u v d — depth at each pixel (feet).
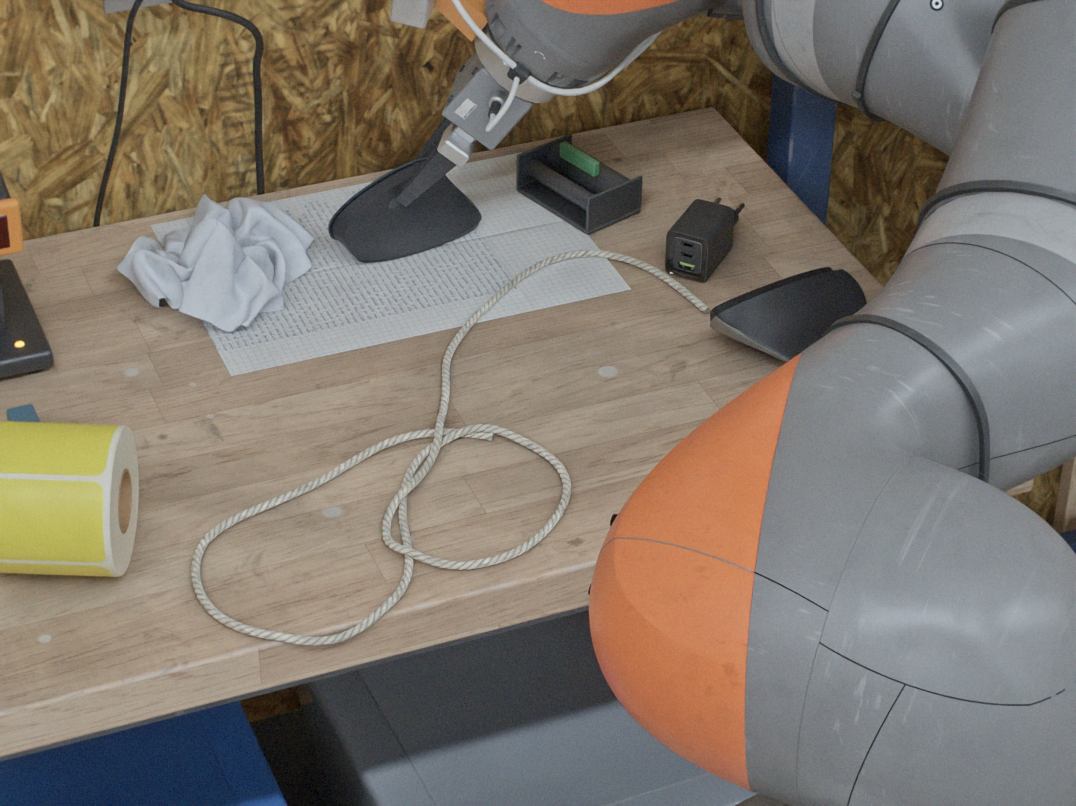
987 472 4.077
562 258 6.059
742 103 6.905
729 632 3.660
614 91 6.721
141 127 6.236
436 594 5.055
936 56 4.827
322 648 4.985
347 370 5.689
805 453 3.781
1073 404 4.065
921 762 3.608
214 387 5.631
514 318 5.867
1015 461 4.119
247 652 4.917
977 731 3.586
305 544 5.181
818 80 5.019
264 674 4.964
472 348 5.765
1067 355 4.024
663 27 5.540
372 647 5.034
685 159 6.470
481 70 5.693
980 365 3.978
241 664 4.926
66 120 6.146
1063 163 4.179
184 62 6.183
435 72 6.475
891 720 3.589
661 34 6.678
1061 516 8.285
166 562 5.130
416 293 5.948
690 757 3.838
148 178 6.322
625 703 3.862
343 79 6.382
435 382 5.654
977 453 4.071
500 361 5.724
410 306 5.902
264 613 5.003
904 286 4.093
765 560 3.662
